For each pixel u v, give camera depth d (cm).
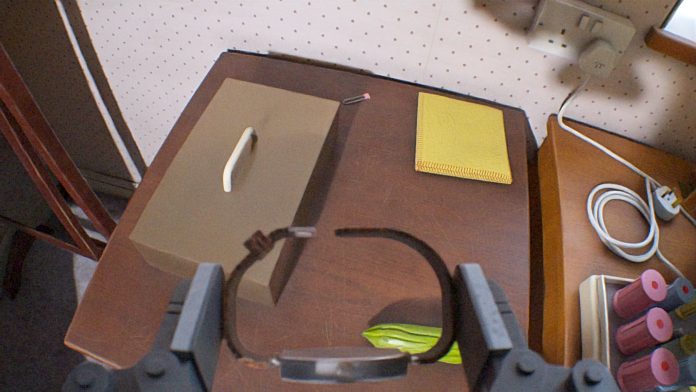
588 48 52.1
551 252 58.8
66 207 76.4
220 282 12.6
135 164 116.2
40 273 115.4
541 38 54.4
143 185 54.1
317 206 54.4
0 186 76.9
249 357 12.2
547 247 60.7
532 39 55.0
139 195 53.2
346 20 63.7
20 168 67.3
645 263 51.5
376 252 51.3
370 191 56.3
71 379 8.2
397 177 57.9
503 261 51.7
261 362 12.0
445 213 55.2
